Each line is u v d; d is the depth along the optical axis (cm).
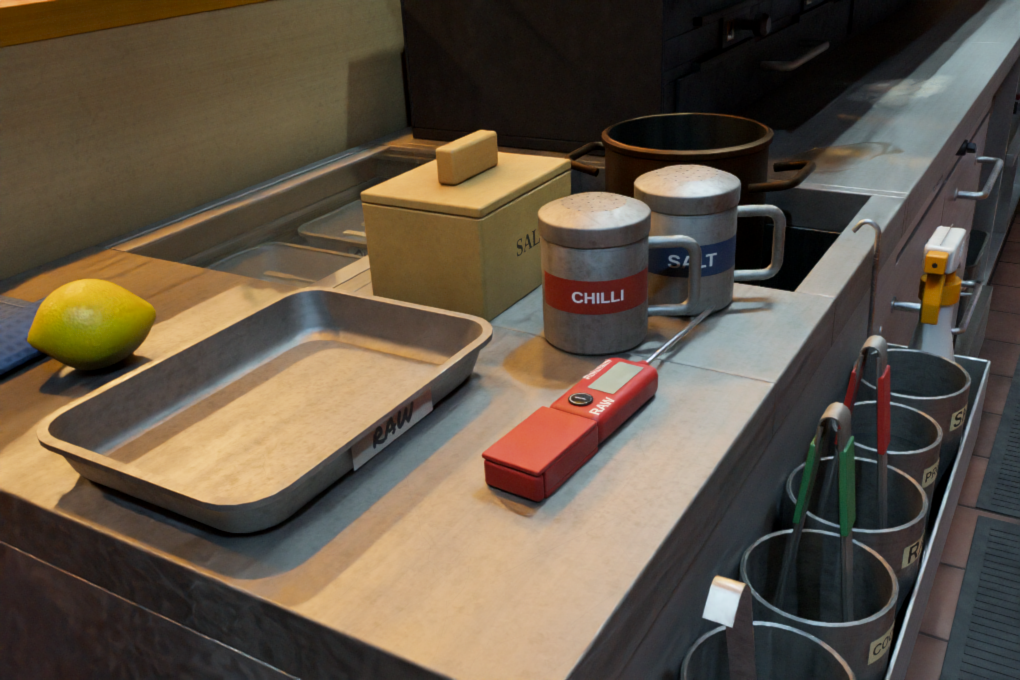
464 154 67.8
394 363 61.5
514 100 107.4
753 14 118.4
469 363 57.5
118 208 89.5
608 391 52.8
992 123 230.4
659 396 56.0
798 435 66.7
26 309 66.2
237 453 52.5
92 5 83.4
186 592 44.8
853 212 89.5
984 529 179.6
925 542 77.3
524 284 70.0
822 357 67.0
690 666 51.3
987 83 128.6
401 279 68.9
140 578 46.6
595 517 45.7
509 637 38.7
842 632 52.5
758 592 61.1
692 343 62.0
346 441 47.4
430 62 111.1
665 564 44.5
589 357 61.0
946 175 124.6
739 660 42.9
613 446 51.3
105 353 60.6
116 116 87.6
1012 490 189.9
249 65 100.0
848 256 74.3
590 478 48.7
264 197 98.2
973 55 146.5
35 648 56.6
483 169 70.3
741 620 40.8
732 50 111.2
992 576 167.8
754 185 80.7
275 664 43.2
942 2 201.9
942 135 105.2
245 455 52.3
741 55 115.8
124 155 89.0
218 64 96.5
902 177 92.1
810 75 139.1
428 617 40.1
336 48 110.8
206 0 93.7
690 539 47.3
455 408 56.0
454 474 49.7
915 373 81.9
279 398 58.0
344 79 112.9
